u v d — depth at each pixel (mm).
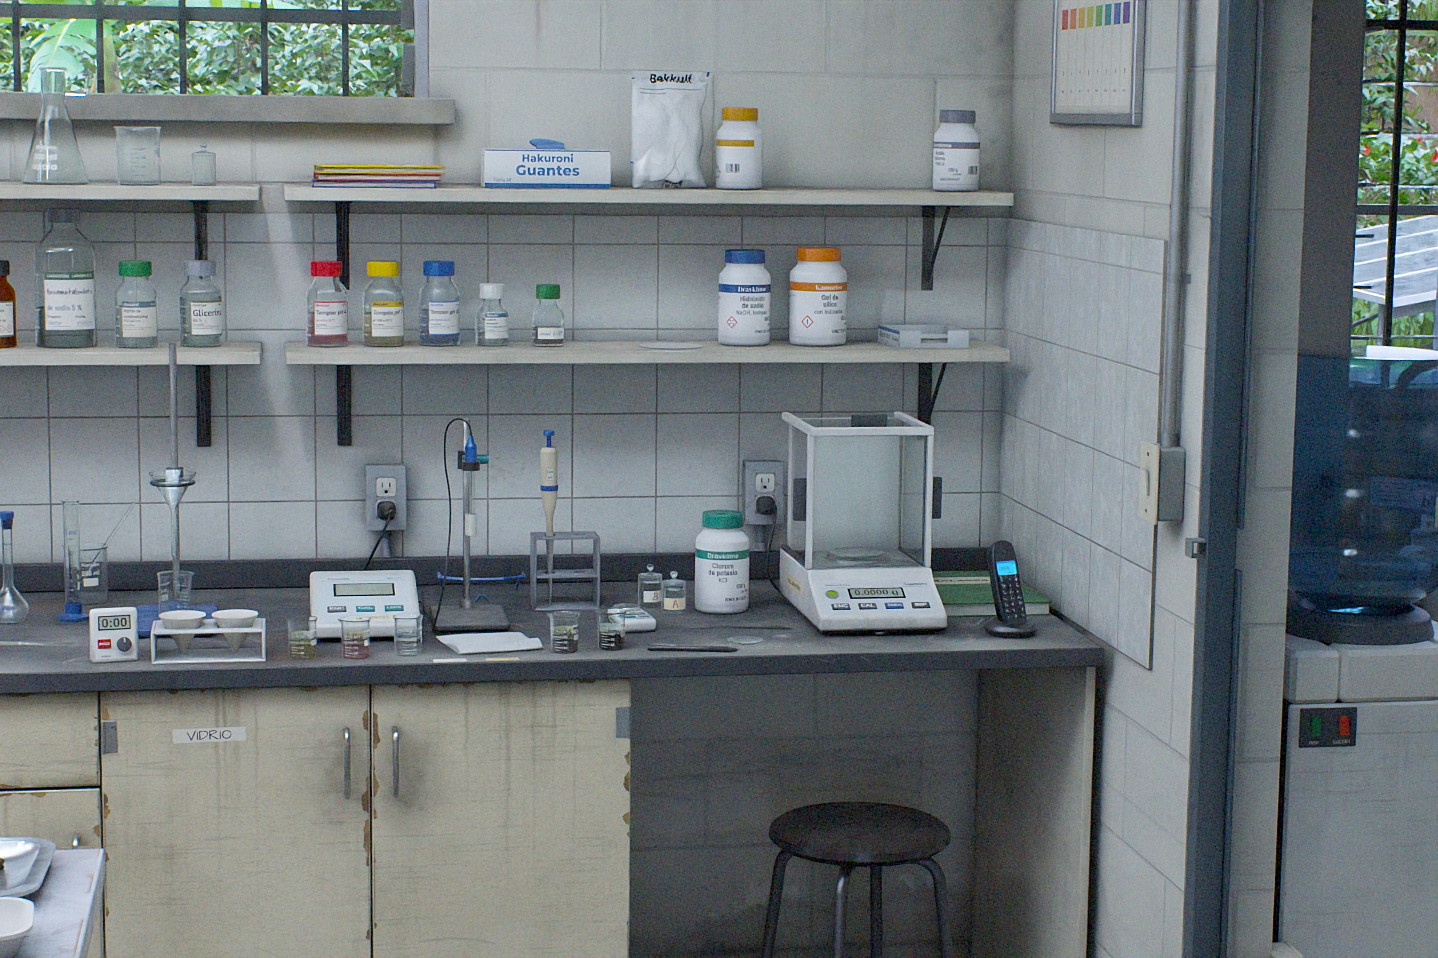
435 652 3963
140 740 3843
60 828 3840
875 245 4600
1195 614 3718
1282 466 3710
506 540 4559
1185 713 3760
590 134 4492
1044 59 4414
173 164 4378
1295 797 3855
